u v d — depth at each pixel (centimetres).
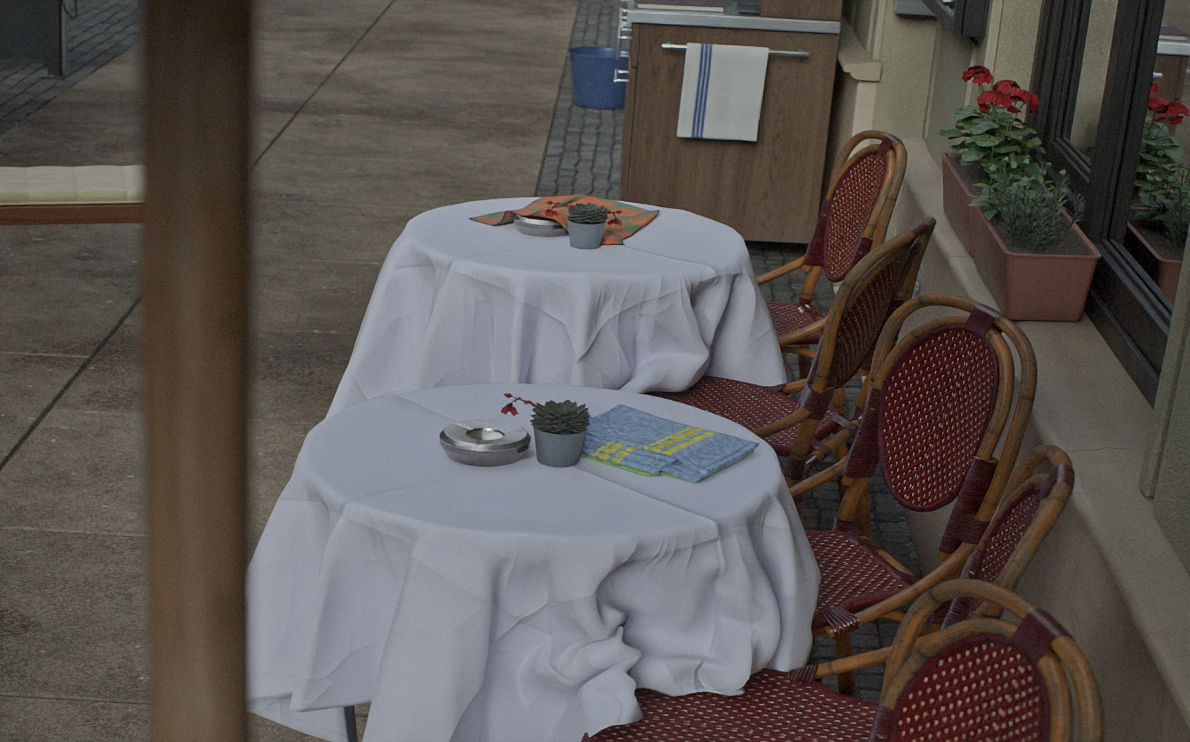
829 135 661.3
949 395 311.3
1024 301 339.8
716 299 387.6
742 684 269.9
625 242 398.7
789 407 386.2
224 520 71.8
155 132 66.0
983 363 304.0
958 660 212.6
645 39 604.5
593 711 262.6
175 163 66.1
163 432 70.3
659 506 269.8
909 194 475.6
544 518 264.0
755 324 395.7
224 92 65.4
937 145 458.3
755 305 394.3
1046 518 230.3
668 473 280.6
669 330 382.5
